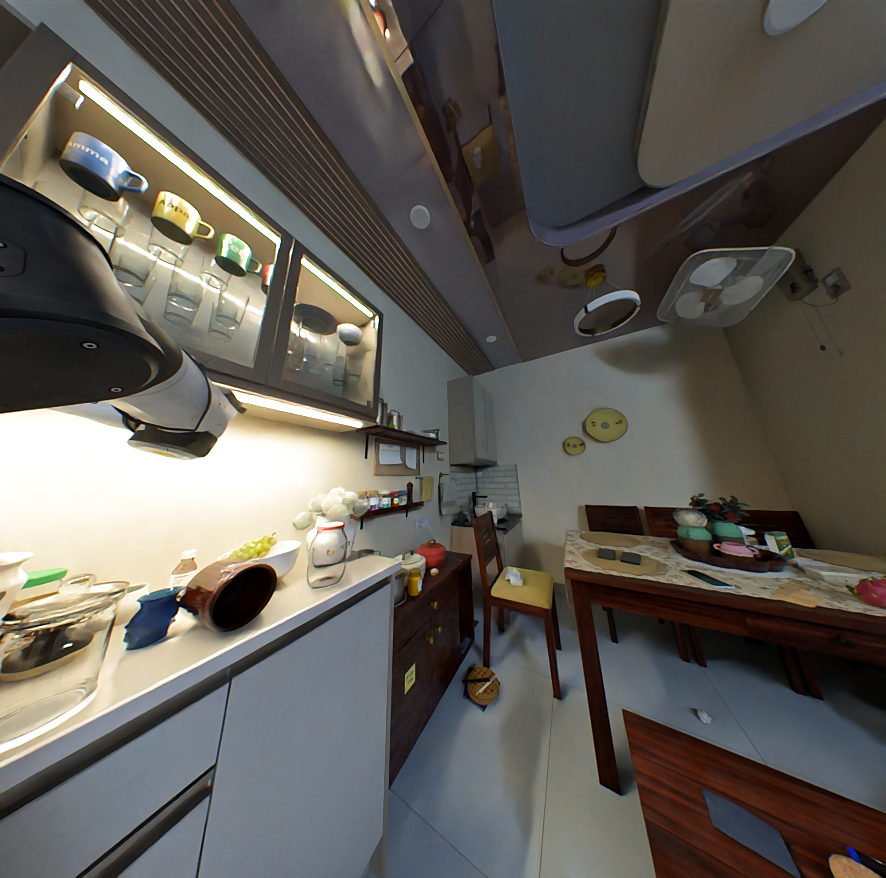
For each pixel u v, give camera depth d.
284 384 0.727
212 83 0.802
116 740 0.337
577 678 1.265
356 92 0.832
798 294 1.297
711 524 1.144
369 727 0.676
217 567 0.527
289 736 0.505
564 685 1.225
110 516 0.584
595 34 0.821
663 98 0.911
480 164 1.030
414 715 0.938
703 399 1.934
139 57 0.748
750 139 1.032
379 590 0.779
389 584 0.822
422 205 1.184
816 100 0.927
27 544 0.492
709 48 0.806
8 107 0.392
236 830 0.418
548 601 1.260
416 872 0.658
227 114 0.871
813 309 1.278
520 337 2.333
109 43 0.695
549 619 1.229
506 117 0.897
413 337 2.017
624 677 1.262
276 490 0.919
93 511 0.564
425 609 1.095
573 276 1.630
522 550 2.341
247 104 0.852
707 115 0.958
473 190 1.123
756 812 0.473
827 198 1.143
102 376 0.169
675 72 0.852
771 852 0.419
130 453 0.624
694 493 1.849
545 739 0.978
